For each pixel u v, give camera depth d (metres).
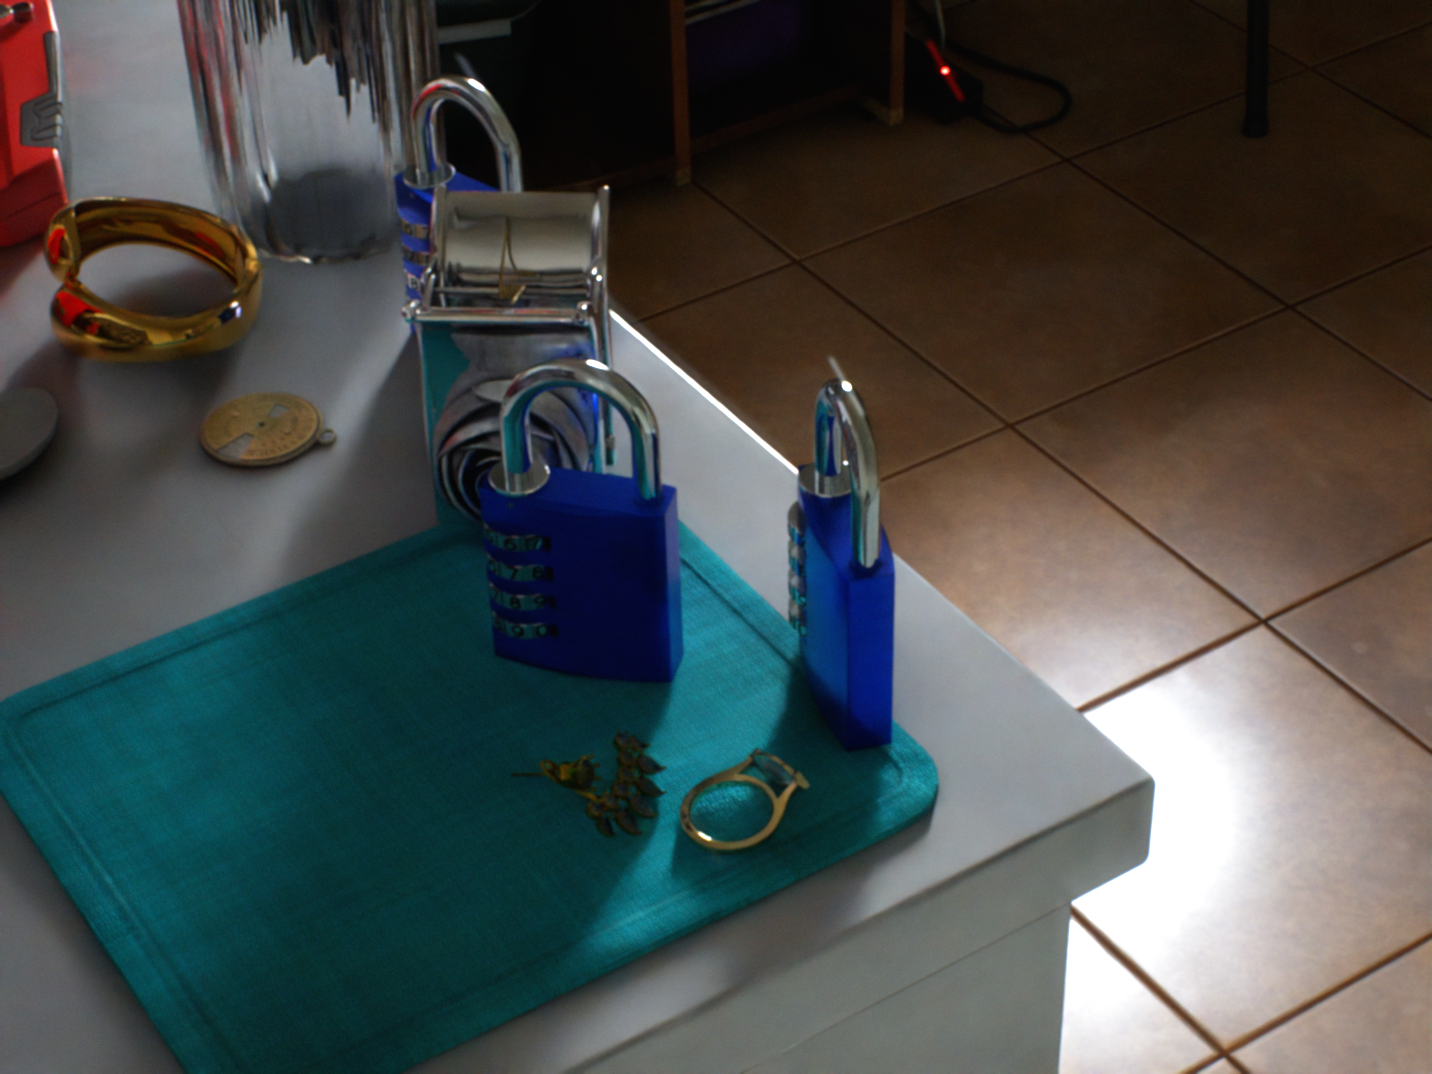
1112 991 1.906
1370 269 2.605
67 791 0.581
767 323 2.556
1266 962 1.923
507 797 0.577
